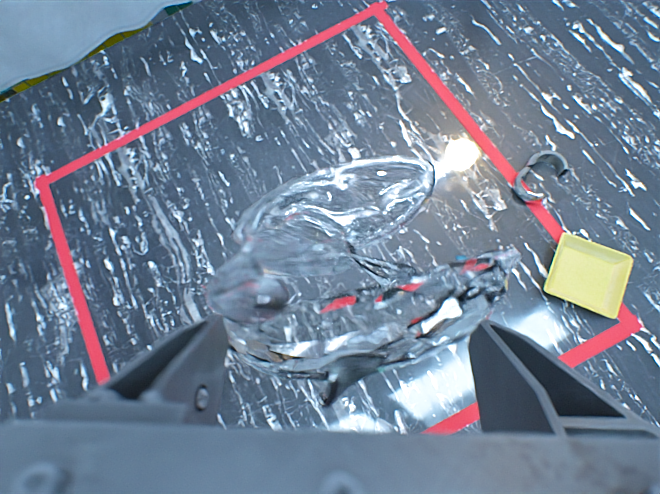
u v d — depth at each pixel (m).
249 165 0.588
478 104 0.572
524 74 0.577
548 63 0.578
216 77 0.647
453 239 0.515
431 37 0.618
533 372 0.105
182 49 0.675
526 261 0.495
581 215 0.504
